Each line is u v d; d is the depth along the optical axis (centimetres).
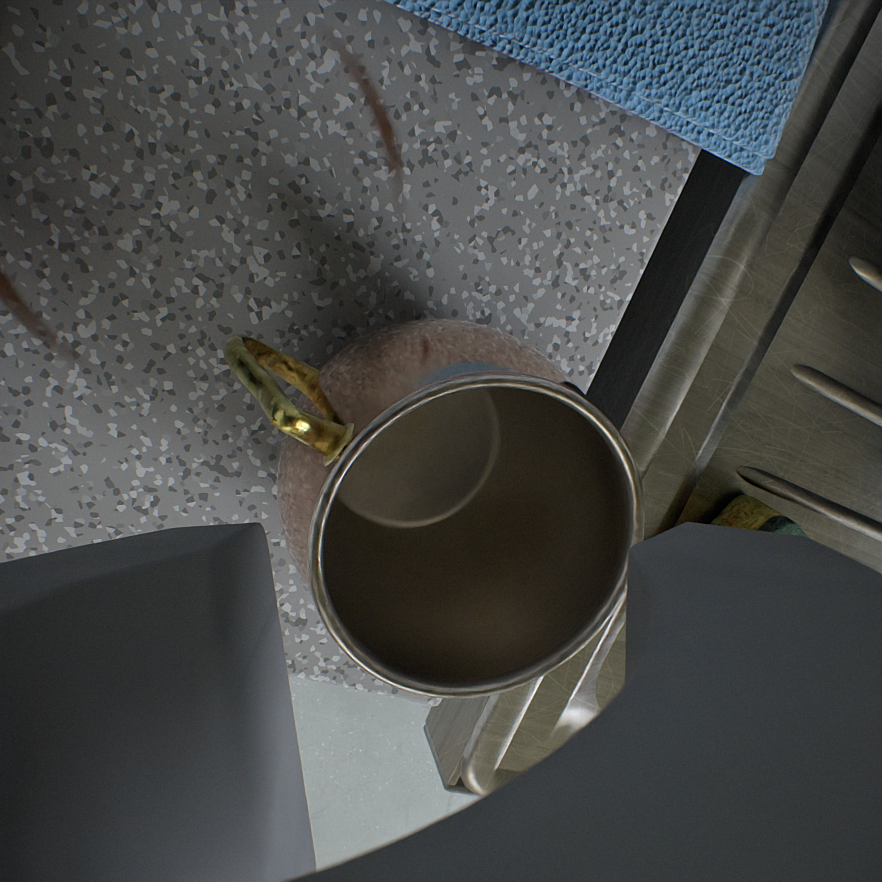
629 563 7.0
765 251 28.0
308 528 17.9
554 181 24.7
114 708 6.8
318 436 16.8
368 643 20.8
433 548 27.1
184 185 21.7
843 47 25.8
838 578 6.4
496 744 32.9
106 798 6.7
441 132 23.2
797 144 26.6
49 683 6.1
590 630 20.4
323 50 21.4
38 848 6.0
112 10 19.7
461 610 24.8
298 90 21.6
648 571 6.2
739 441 31.7
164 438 24.1
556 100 23.8
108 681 6.7
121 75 20.3
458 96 22.9
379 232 23.7
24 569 7.0
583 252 25.9
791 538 8.5
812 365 31.3
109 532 24.7
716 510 32.7
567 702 33.4
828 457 33.4
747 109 24.6
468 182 23.9
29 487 23.5
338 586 23.5
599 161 24.9
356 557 25.5
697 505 32.3
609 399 30.6
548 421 25.0
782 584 6.0
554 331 26.7
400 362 18.2
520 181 24.4
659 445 29.8
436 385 16.6
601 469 22.5
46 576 6.6
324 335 24.4
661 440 29.7
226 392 24.1
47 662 6.0
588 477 23.6
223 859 8.4
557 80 23.6
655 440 29.5
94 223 21.4
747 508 31.3
